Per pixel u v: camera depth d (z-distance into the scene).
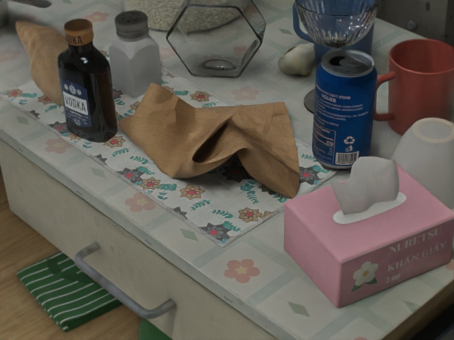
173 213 0.972
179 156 1.039
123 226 0.985
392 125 1.076
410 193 0.891
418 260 0.870
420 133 0.953
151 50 1.135
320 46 1.179
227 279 0.891
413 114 1.044
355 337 0.825
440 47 1.066
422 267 0.879
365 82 0.958
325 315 0.848
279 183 0.972
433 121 0.968
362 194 0.861
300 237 0.877
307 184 1.004
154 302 1.021
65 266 1.792
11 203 1.208
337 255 0.824
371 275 0.848
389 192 0.875
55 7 1.365
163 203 0.986
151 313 0.971
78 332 1.664
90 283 1.754
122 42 1.122
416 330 1.008
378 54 1.225
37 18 1.339
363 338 0.824
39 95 1.167
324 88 0.968
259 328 0.878
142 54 1.127
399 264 0.859
